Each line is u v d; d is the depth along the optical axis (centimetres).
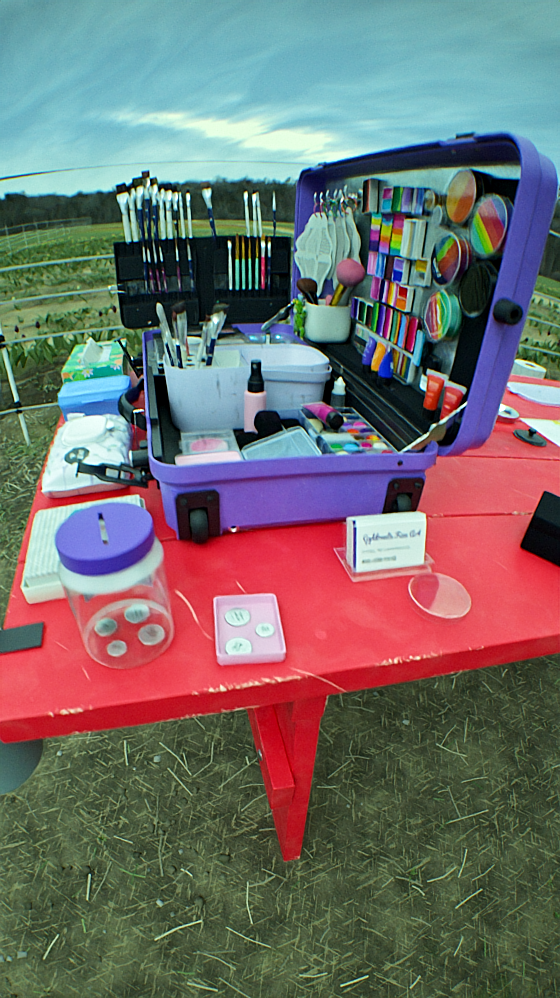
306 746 71.8
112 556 31.8
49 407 253.3
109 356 79.5
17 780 53.0
